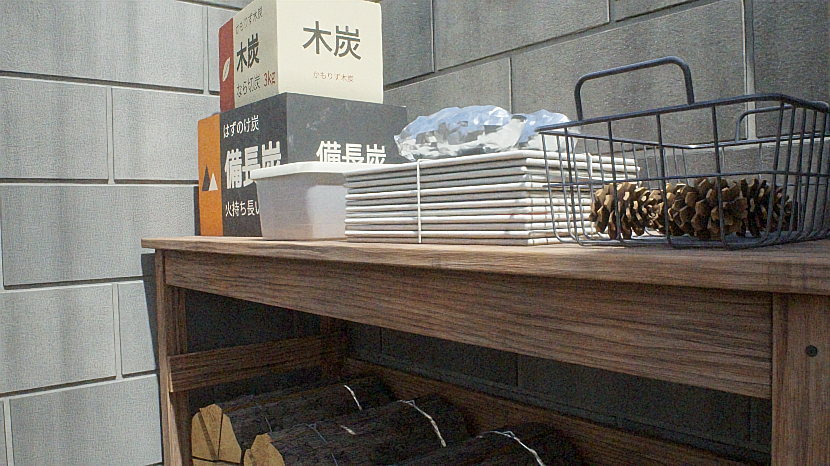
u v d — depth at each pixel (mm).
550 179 581
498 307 560
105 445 1240
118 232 1257
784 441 375
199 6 1359
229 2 1402
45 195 1173
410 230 702
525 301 536
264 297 908
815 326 360
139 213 1283
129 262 1271
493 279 563
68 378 1198
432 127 681
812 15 735
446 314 612
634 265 428
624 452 918
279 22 1066
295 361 1404
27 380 1153
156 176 1304
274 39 1074
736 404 822
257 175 894
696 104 421
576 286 495
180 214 1337
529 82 1072
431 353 1292
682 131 868
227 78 1265
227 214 1202
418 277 643
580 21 989
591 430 961
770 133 779
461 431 1111
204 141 1271
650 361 448
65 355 1195
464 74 1191
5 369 1130
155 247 1199
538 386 1080
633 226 519
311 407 1209
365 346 1470
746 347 396
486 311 571
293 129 1038
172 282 1206
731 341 403
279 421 1155
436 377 1282
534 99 1065
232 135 1176
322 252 734
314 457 949
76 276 1208
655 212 519
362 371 1426
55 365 1184
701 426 860
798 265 348
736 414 822
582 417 1012
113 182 1255
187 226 1346
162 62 1310
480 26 1155
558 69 1025
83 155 1215
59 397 1188
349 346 1530
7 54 1130
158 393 1307
